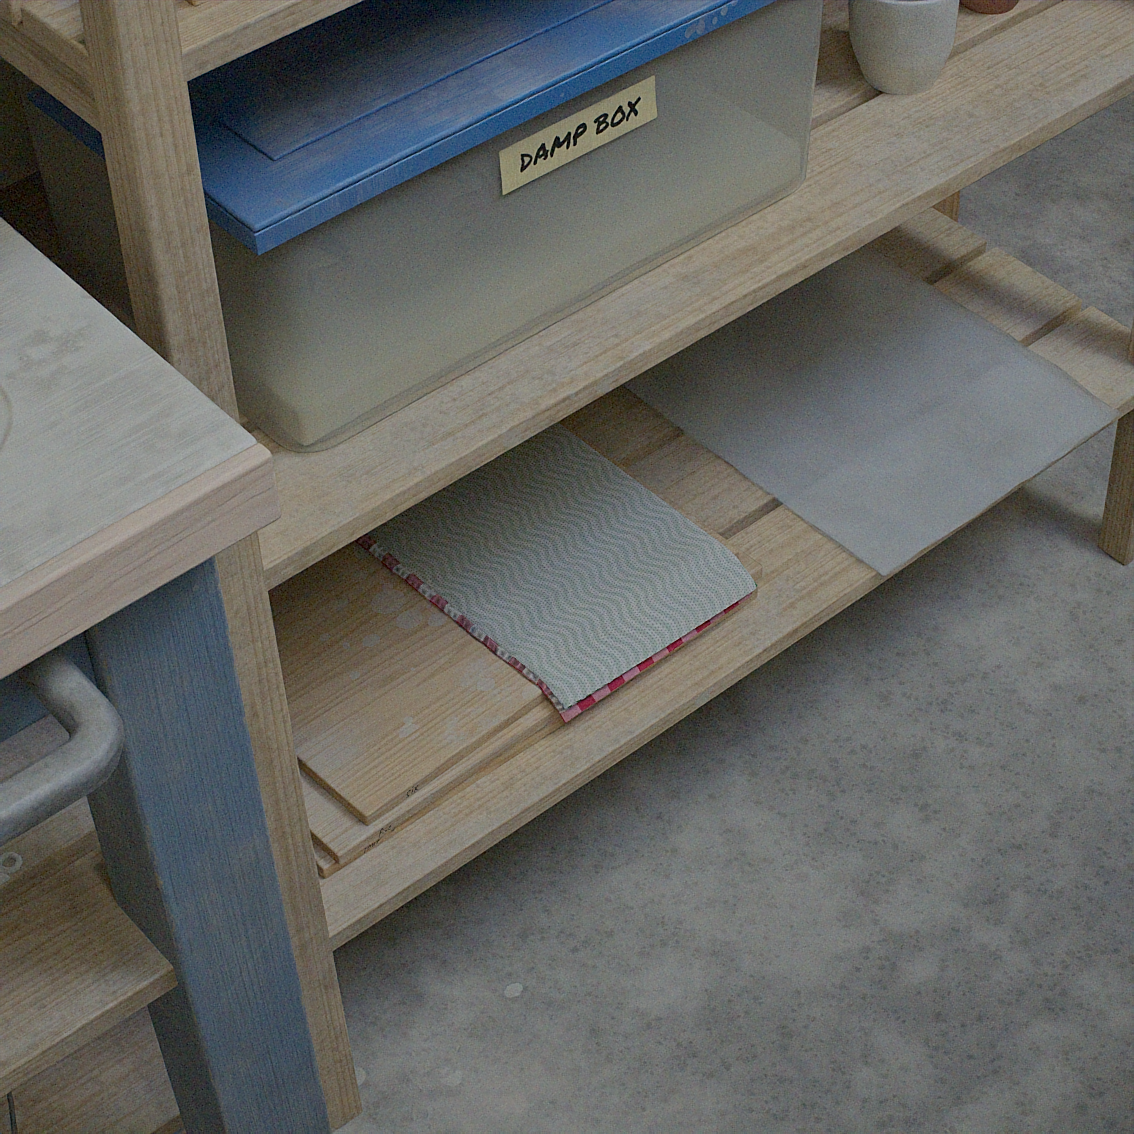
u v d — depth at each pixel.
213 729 1.163
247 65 1.346
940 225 2.108
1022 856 1.870
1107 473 2.189
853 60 1.690
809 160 1.599
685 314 1.483
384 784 1.615
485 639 1.704
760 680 2.019
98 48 1.087
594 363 1.451
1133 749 1.945
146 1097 1.550
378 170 1.274
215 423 1.055
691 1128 1.701
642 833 1.904
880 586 2.094
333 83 1.327
